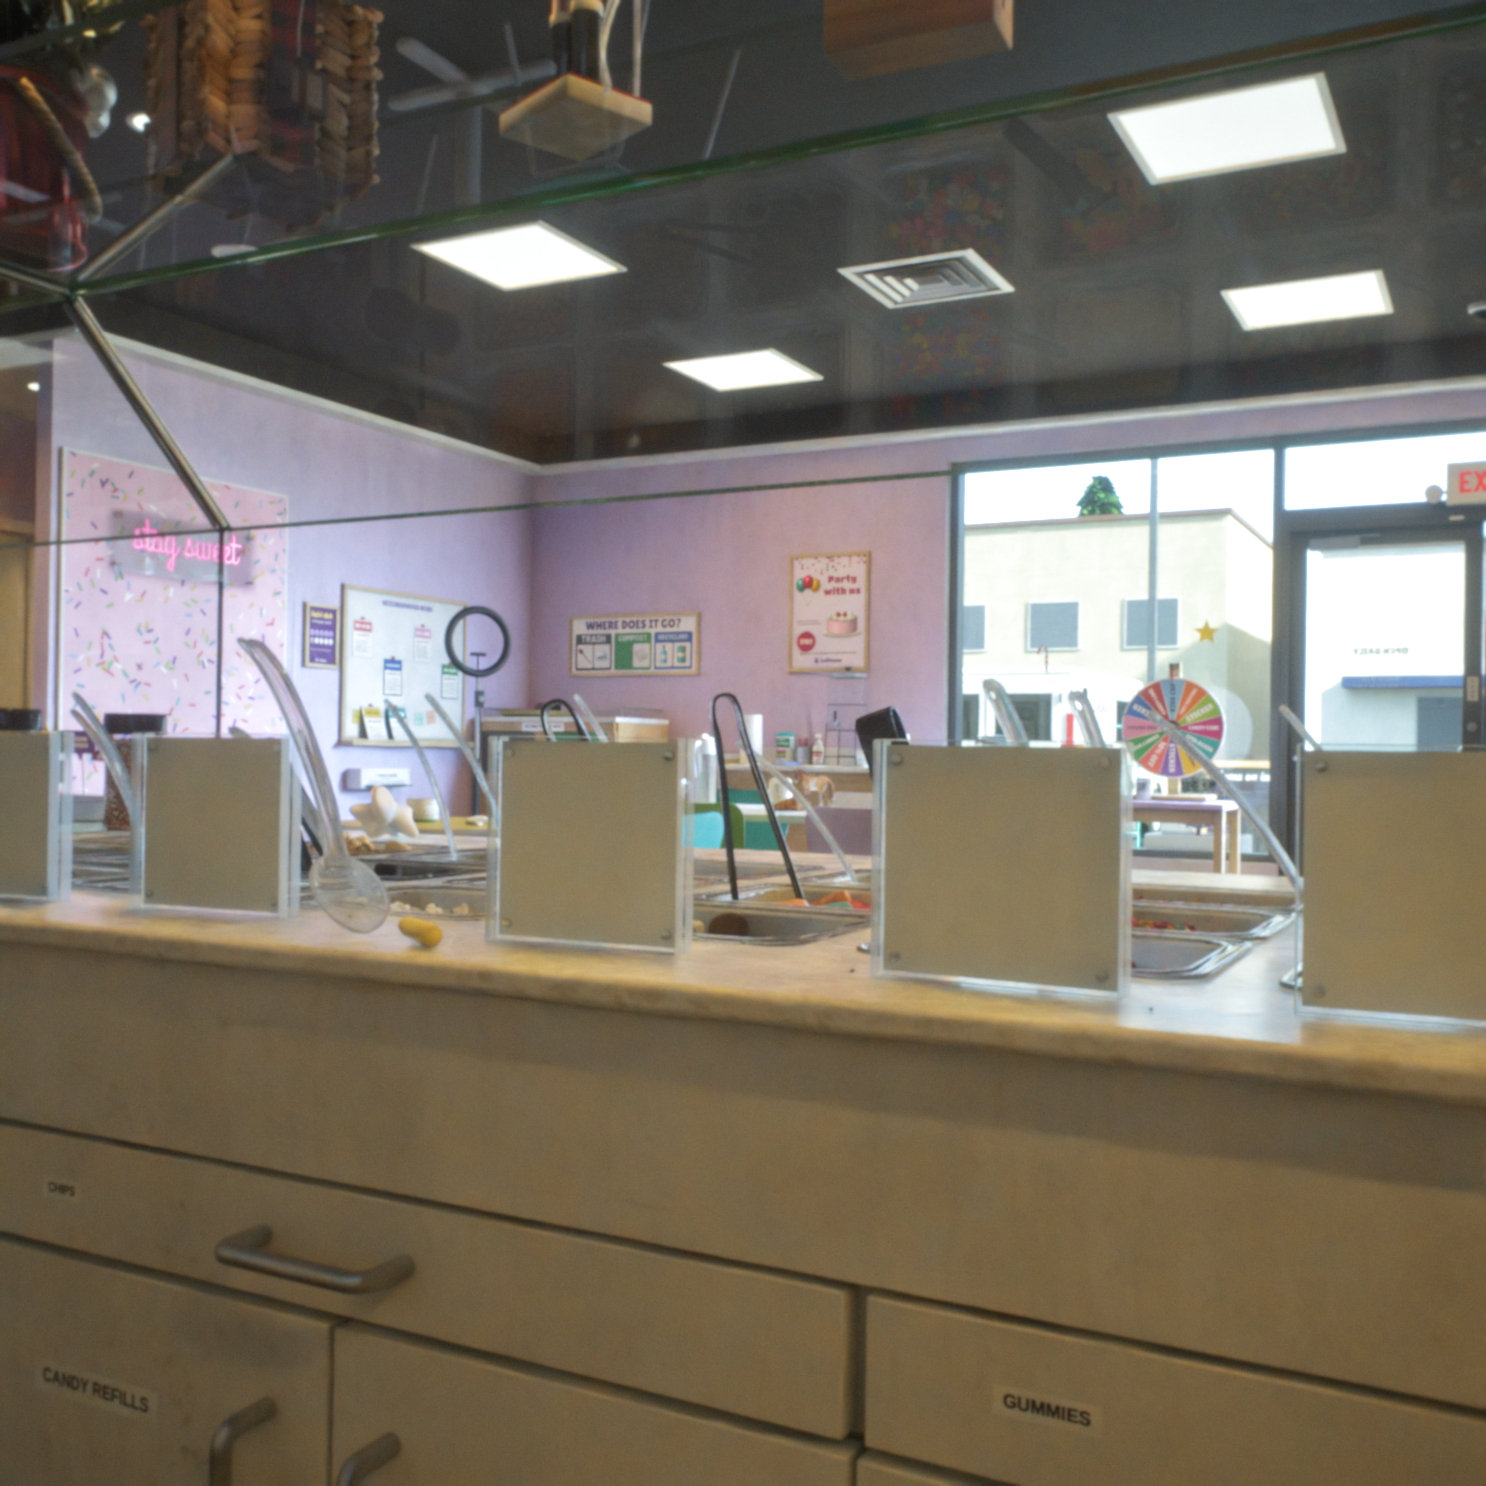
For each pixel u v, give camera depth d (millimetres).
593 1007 690
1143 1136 571
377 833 1615
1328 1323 540
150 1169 826
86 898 965
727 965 702
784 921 931
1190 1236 563
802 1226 639
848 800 6395
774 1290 644
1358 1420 535
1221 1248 557
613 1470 681
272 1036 785
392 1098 746
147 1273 834
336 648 7925
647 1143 676
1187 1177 564
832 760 8472
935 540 8227
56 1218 861
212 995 806
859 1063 627
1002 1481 596
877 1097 623
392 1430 742
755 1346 648
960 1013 586
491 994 693
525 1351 706
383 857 1359
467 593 8936
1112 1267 576
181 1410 811
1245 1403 553
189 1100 813
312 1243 769
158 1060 824
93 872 1230
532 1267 704
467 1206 723
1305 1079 524
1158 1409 568
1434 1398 524
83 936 822
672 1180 669
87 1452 846
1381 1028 564
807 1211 638
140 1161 830
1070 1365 584
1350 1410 536
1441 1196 523
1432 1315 524
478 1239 720
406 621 8431
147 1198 827
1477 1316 517
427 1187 735
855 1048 628
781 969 692
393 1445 736
